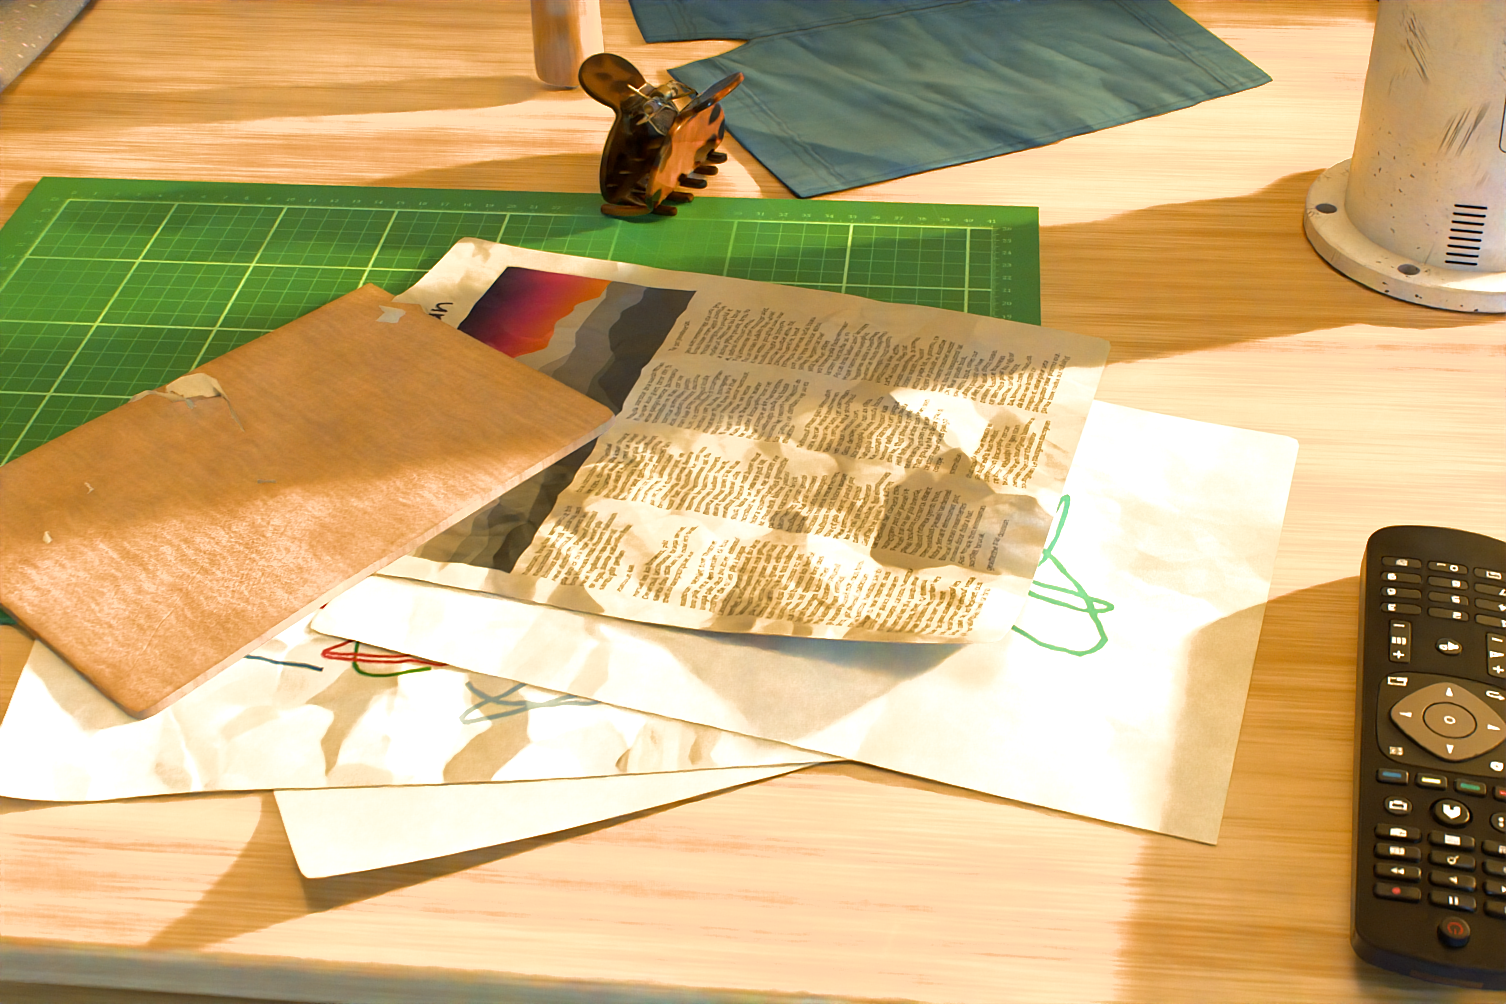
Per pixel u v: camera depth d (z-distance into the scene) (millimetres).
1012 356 780
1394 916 531
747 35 1023
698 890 573
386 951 558
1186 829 586
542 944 558
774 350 784
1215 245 851
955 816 593
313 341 794
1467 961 518
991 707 625
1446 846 549
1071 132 931
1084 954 551
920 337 790
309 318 808
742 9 1048
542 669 643
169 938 563
